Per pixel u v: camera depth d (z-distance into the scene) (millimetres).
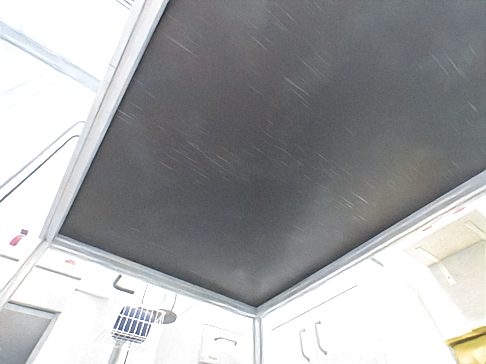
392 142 648
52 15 2484
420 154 670
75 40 2614
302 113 602
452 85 560
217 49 518
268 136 640
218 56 526
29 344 993
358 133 633
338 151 666
